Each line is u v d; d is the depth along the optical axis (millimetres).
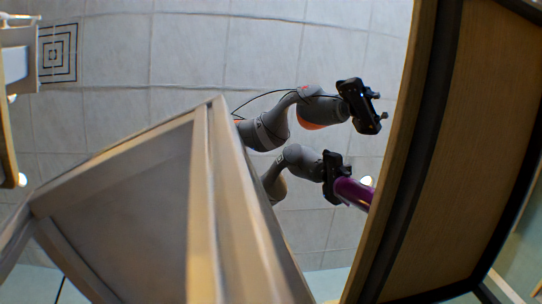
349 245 3578
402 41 2681
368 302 749
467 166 698
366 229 714
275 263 161
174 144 368
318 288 3357
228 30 2333
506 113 665
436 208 729
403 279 823
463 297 2775
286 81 2614
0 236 270
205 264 141
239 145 309
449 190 714
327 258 3585
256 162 2862
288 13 2379
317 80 2669
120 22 2098
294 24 2427
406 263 792
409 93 575
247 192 185
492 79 611
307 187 3097
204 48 2352
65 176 367
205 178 216
